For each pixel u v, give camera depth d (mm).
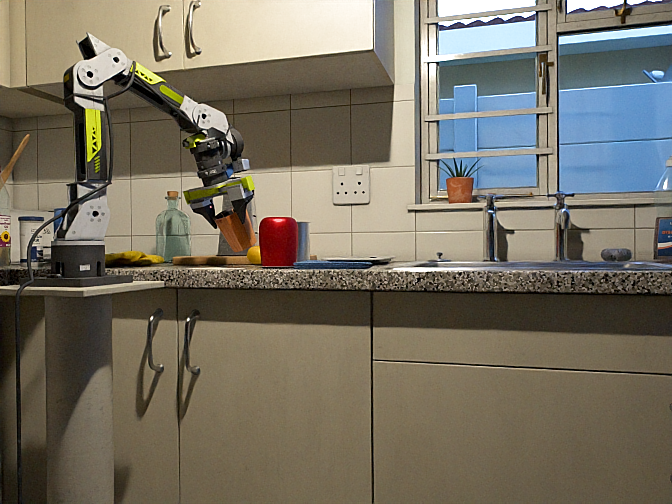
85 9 1616
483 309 1080
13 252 1664
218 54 1502
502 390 1072
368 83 1678
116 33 1588
